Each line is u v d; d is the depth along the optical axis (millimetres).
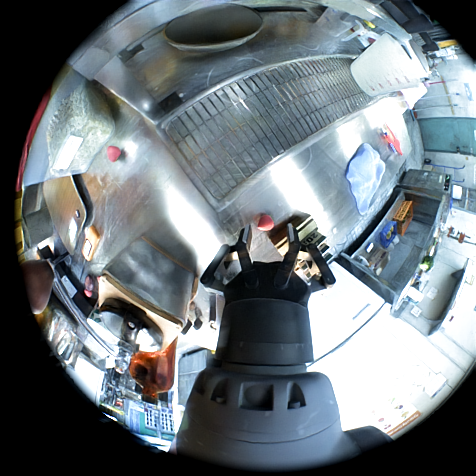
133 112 124
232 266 243
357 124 248
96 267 147
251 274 126
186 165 162
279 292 118
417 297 757
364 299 916
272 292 118
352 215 301
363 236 1626
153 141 153
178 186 185
